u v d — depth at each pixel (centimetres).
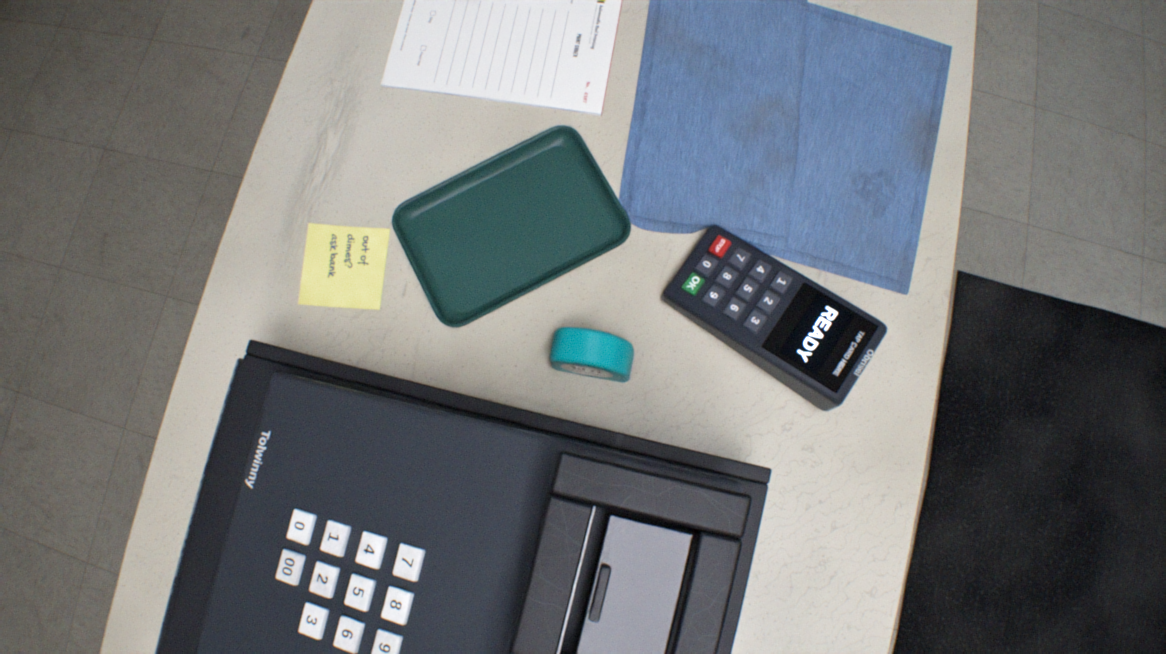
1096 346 163.7
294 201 75.5
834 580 66.2
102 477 164.9
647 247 73.3
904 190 73.7
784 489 68.1
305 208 75.3
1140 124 176.0
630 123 76.2
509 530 50.1
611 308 72.2
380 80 78.1
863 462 68.3
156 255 176.1
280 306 73.2
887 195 73.6
